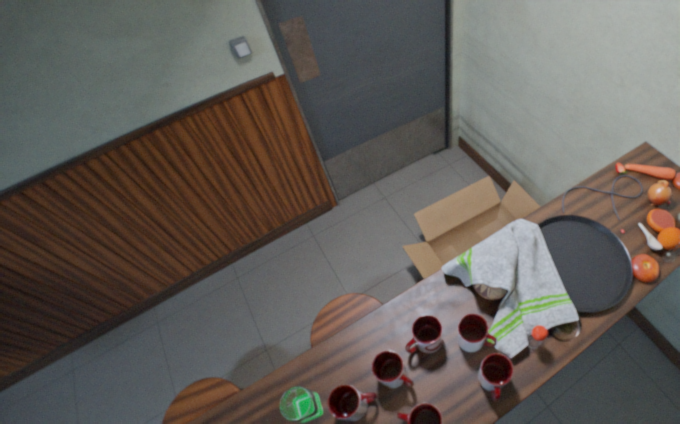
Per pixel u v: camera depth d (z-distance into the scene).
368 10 1.678
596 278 1.071
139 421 1.799
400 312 1.031
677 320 1.767
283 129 1.854
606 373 1.921
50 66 1.092
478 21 1.902
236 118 1.649
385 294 2.207
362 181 2.598
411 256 1.990
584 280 1.068
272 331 2.083
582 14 1.356
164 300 2.185
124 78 1.256
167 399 1.865
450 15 1.931
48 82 1.118
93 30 1.099
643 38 1.202
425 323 0.978
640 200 1.237
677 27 1.086
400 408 0.890
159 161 1.562
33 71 1.072
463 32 2.066
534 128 1.998
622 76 1.357
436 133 2.686
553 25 1.504
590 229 1.167
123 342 2.042
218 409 0.886
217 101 1.524
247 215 2.128
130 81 1.276
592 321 1.004
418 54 2.053
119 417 1.808
